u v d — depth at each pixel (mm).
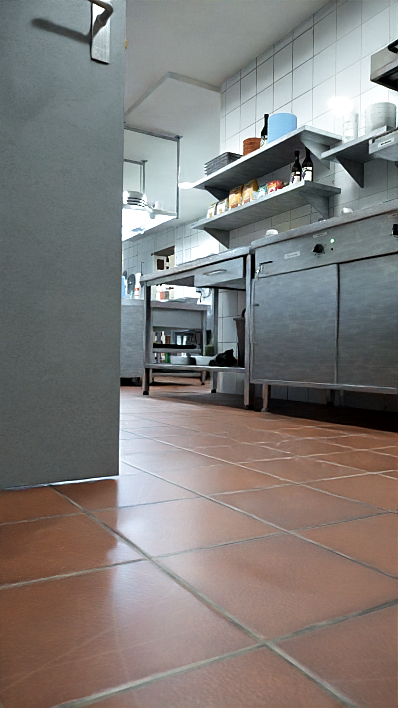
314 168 3535
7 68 1104
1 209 1099
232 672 484
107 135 1226
